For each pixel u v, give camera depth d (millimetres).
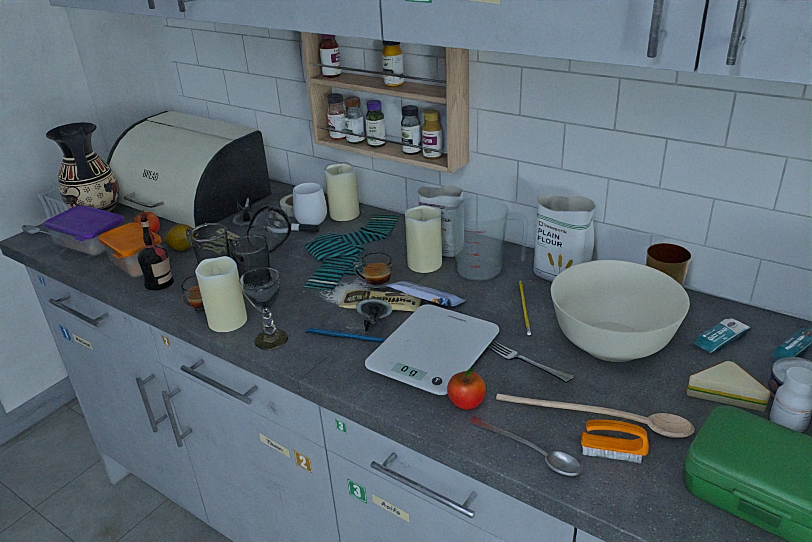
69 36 2214
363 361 1216
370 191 1752
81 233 1572
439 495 1094
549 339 1243
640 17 878
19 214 2231
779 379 1061
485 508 1102
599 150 1338
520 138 1428
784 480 850
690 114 1208
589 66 1274
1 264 2225
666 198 1304
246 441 1493
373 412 1102
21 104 2146
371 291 1381
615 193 1360
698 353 1187
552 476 969
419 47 1470
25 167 2207
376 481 1257
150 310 1396
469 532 1159
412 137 1530
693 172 1252
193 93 1987
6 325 2293
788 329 1231
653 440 1018
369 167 1716
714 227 1276
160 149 1767
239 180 1753
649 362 1173
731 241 1269
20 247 1670
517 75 1367
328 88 1656
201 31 1846
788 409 995
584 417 1067
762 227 1225
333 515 1415
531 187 1467
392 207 1733
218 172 1688
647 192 1321
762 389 1043
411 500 1218
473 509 1122
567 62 1295
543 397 1111
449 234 1486
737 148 1189
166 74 2033
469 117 1477
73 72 2256
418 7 1059
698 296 1336
